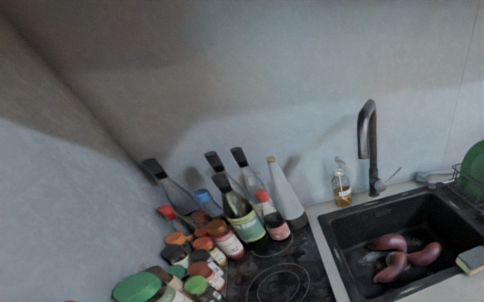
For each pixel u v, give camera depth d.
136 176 0.564
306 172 0.791
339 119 0.714
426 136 0.894
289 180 0.786
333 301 0.580
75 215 0.382
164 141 0.575
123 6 0.418
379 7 0.567
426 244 0.974
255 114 0.615
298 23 0.528
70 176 0.396
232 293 0.604
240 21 0.489
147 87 0.500
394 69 0.679
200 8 0.455
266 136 0.662
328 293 0.597
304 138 0.710
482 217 0.820
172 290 0.455
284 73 0.580
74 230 0.372
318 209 0.869
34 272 0.302
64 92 0.441
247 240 0.669
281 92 0.605
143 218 0.539
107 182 0.470
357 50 0.610
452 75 0.766
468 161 0.854
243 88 0.567
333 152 0.781
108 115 0.505
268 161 0.619
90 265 0.378
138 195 0.548
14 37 0.381
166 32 0.459
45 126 0.382
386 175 0.947
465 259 0.626
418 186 0.969
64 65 0.436
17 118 0.344
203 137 0.603
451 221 0.868
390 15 0.587
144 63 0.475
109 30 0.430
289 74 0.586
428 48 0.678
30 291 0.291
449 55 0.717
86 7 0.403
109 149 0.506
